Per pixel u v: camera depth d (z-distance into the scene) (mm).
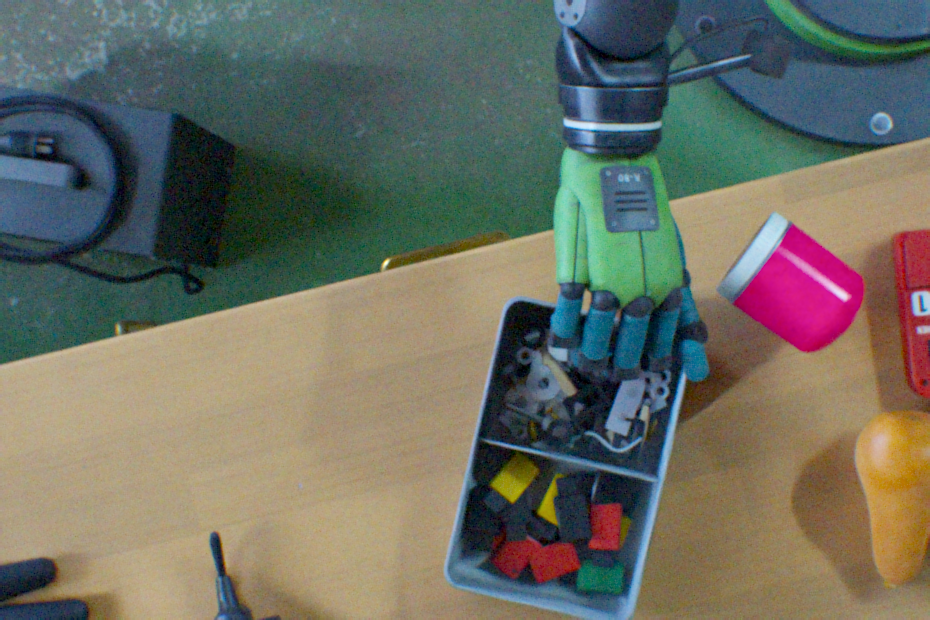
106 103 1732
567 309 943
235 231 2026
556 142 2010
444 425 1107
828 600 1093
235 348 1115
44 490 1119
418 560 1106
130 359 1118
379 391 1110
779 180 1101
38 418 1120
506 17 2016
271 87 2028
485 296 1108
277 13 2030
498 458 1100
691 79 960
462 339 1108
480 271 1109
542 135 2011
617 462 1096
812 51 1952
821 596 1093
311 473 1111
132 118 1730
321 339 1113
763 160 1998
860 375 1095
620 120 928
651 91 928
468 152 2015
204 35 2033
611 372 971
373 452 1109
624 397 1083
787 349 1098
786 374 1098
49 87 2040
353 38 2024
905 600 1091
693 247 1103
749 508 1097
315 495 1110
